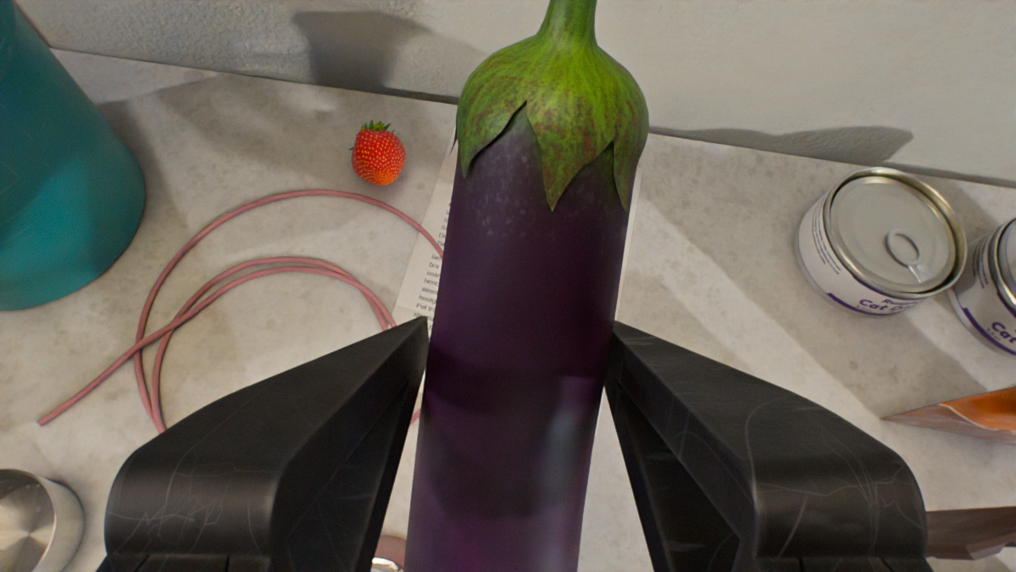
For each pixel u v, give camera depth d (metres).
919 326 0.380
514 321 0.107
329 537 0.105
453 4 0.367
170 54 0.433
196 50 0.427
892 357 0.370
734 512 0.074
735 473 0.074
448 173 0.391
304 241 0.364
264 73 0.442
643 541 0.318
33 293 0.322
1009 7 0.328
